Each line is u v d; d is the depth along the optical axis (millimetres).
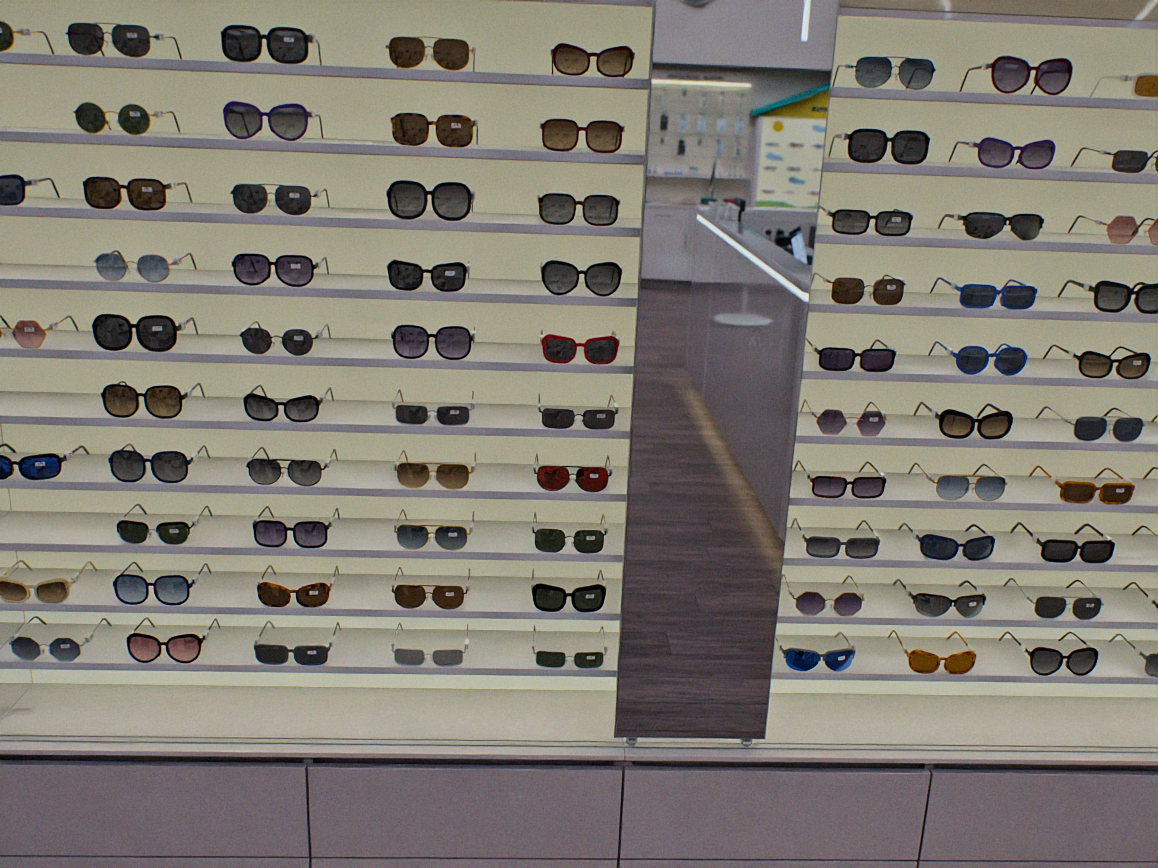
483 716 2198
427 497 2000
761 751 2117
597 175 1999
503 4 1906
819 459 2180
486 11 1908
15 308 2026
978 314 1941
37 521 2094
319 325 2059
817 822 2154
